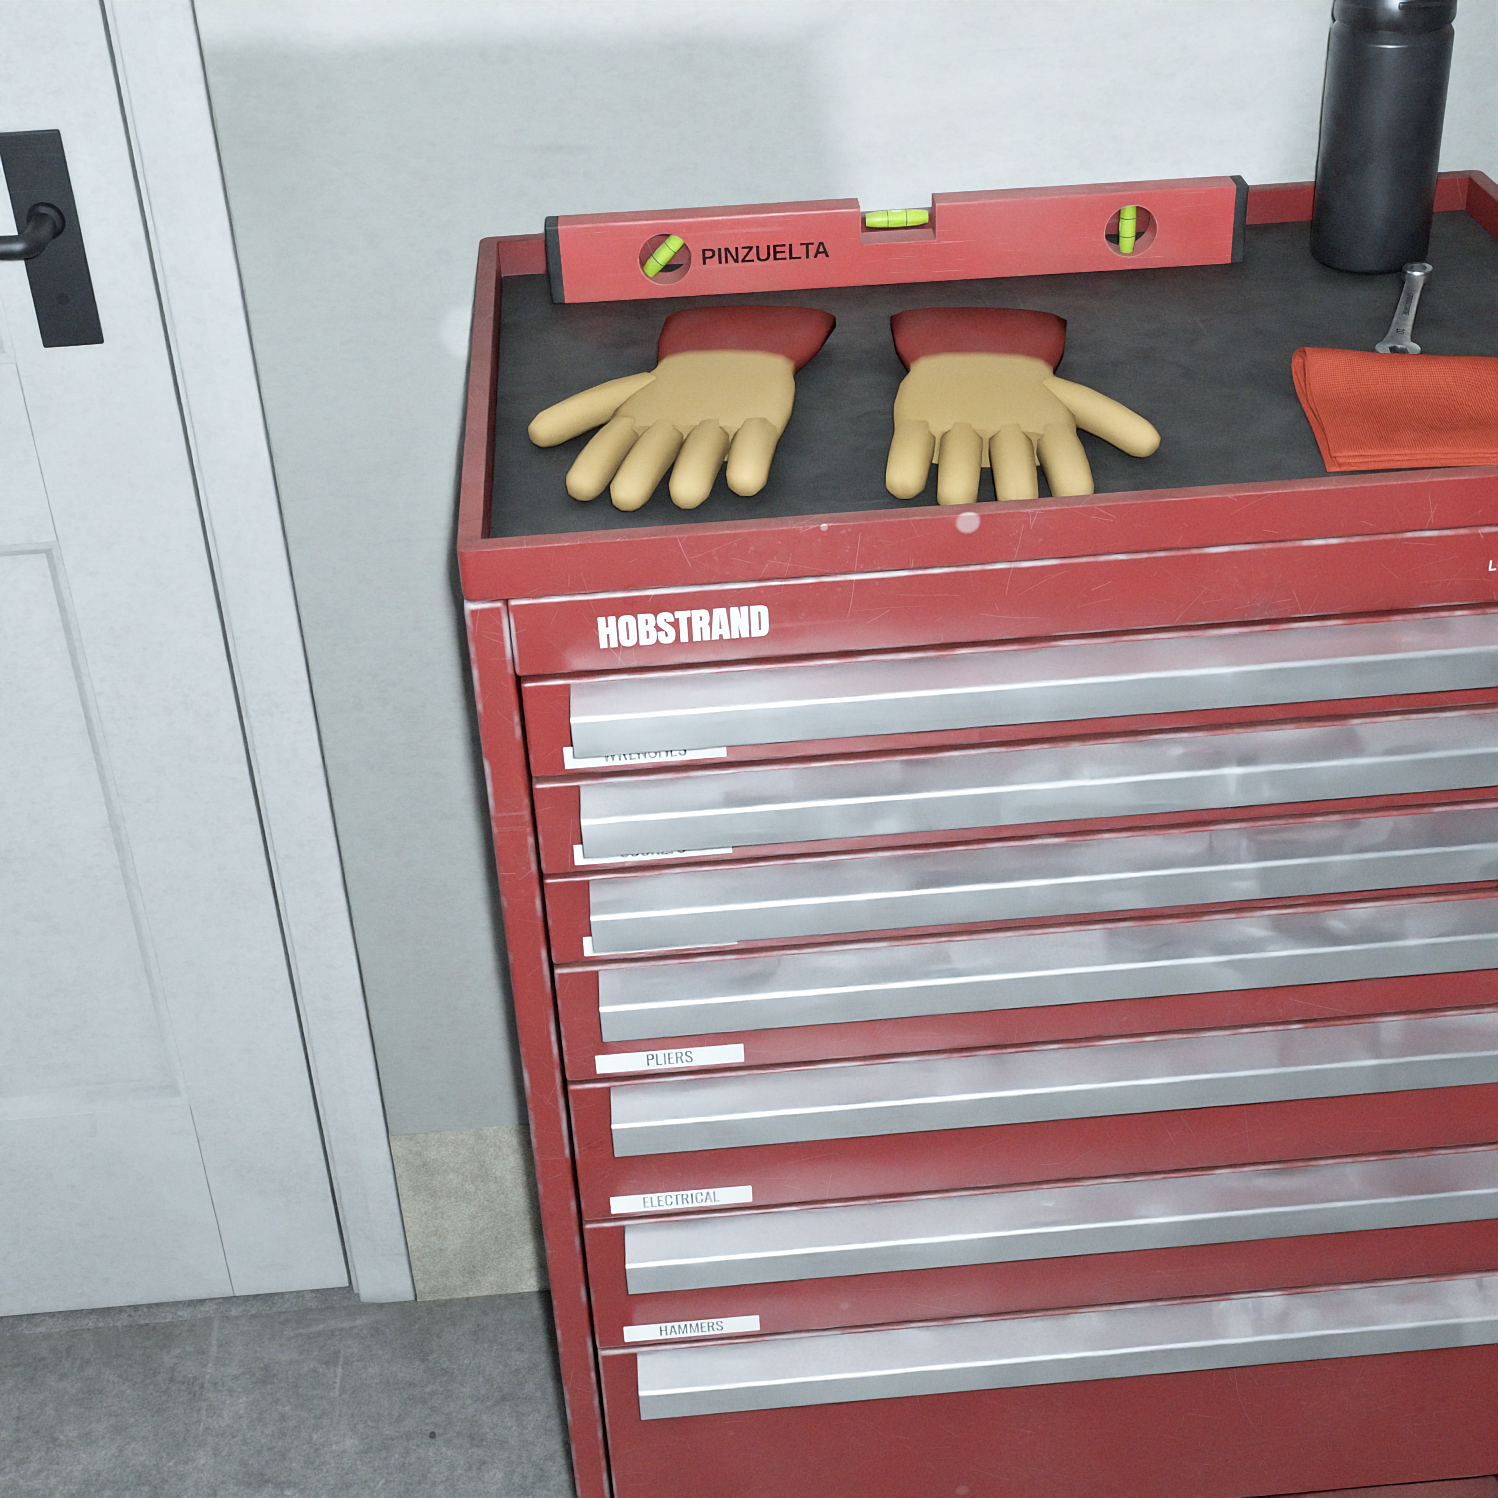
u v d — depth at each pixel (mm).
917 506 1171
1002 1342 1403
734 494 1193
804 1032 1280
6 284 1522
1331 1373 1468
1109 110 1499
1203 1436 1492
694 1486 1480
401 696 1698
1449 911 1257
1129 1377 1455
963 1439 1475
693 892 1199
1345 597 1153
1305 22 1477
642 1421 1443
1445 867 1209
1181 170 1525
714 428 1208
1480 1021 1306
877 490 1190
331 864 1775
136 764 1731
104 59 1447
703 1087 1287
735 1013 1226
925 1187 1352
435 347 1552
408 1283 2025
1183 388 1285
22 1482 1881
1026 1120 1284
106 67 1450
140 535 1628
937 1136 1331
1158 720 1185
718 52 1459
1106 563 1132
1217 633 1159
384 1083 1899
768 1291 1389
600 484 1184
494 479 1222
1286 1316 1411
